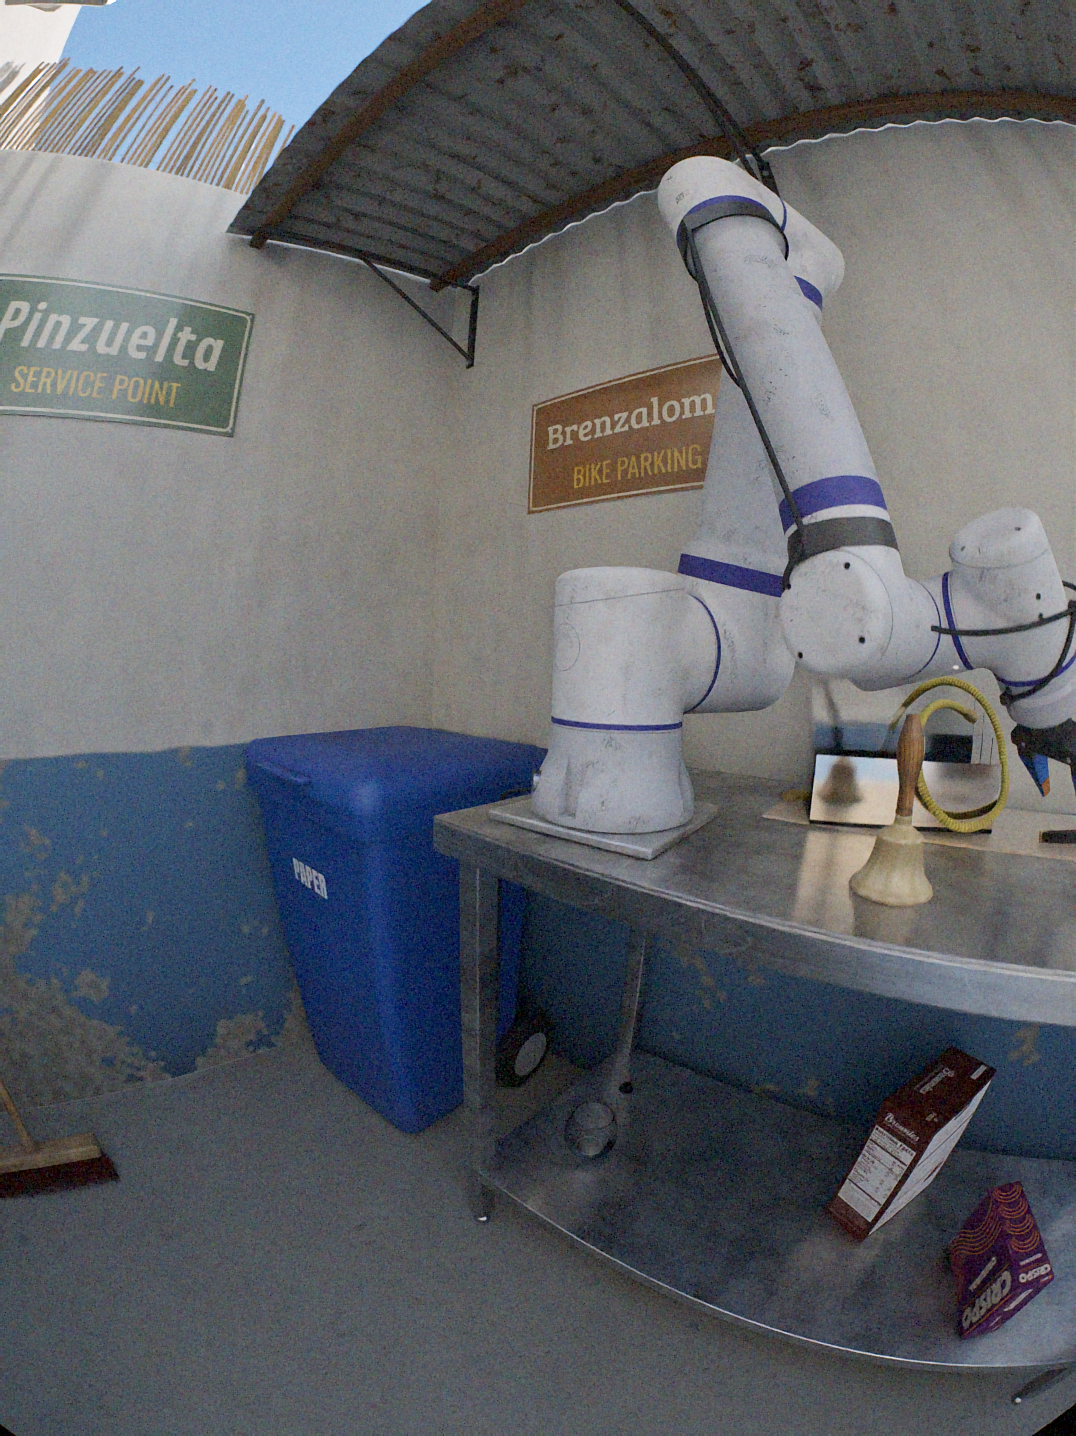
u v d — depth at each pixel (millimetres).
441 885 920
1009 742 613
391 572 1403
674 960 1031
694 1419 225
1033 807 580
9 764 734
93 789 873
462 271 1286
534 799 630
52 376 692
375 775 793
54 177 494
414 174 847
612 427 1093
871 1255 384
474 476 1401
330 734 1095
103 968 860
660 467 1022
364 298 1220
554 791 593
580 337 1139
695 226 420
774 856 506
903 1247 373
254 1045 1129
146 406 868
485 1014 666
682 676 596
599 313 1096
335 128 629
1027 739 408
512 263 1281
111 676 898
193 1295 383
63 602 807
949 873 410
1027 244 428
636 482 1062
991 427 585
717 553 624
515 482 1299
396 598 1422
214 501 1029
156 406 885
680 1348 383
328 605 1274
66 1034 763
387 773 810
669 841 537
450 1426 237
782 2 265
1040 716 353
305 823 918
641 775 568
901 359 671
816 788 595
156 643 968
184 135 711
